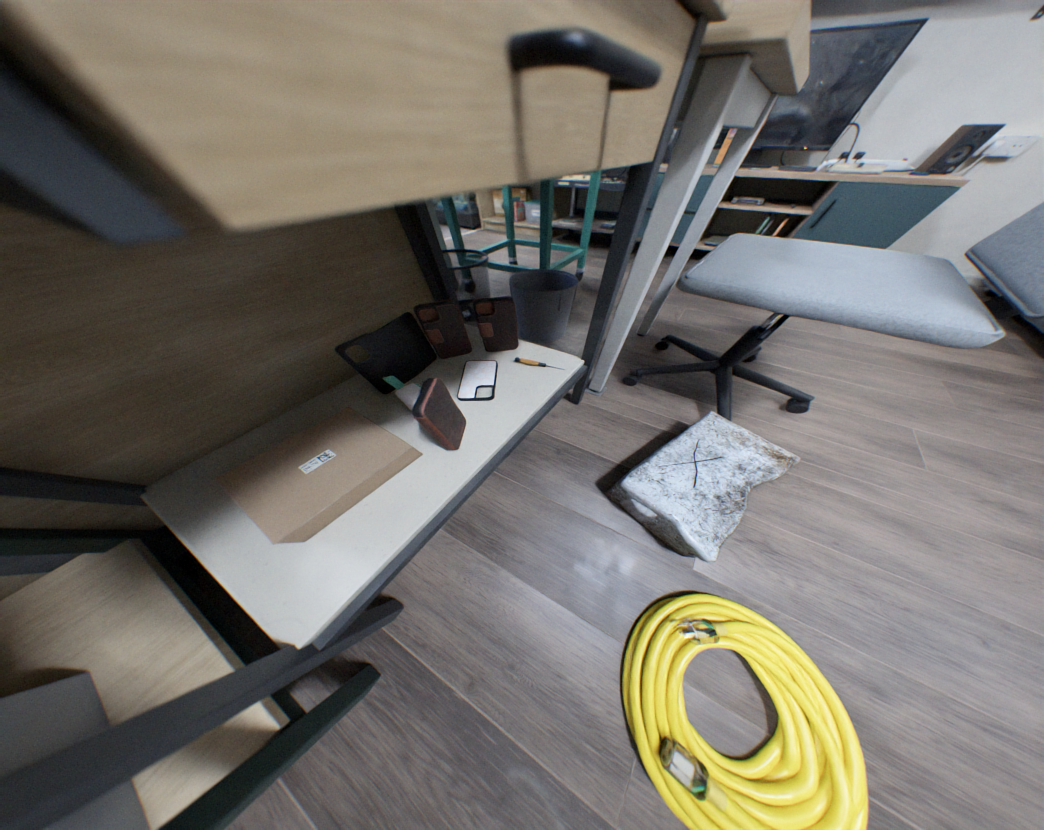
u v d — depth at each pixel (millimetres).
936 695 384
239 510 361
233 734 264
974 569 496
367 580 306
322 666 403
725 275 450
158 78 55
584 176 1572
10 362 275
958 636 430
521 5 100
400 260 549
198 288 350
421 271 602
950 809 319
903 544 526
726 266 470
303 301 452
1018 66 965
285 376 493
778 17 211
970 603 460
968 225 1294
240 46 60
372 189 94
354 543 333
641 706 359
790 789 312
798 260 507
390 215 487
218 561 318
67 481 317
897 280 416
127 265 299
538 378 559
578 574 489
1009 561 506
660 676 370
